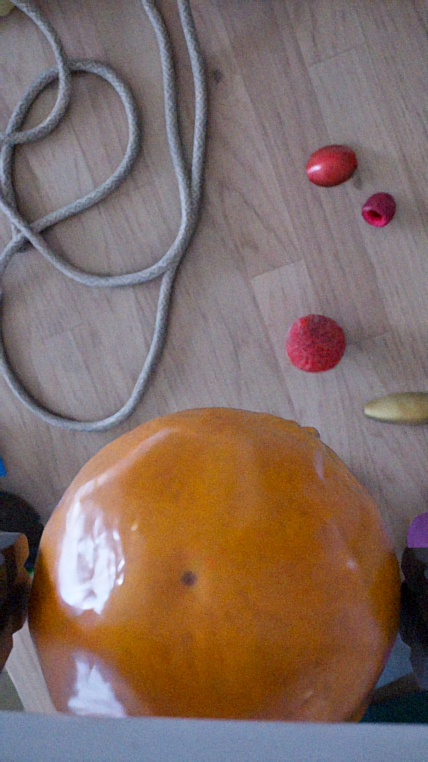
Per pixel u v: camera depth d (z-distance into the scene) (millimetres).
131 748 53
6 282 458
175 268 431
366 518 93
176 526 84
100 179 432
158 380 455
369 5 384
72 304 453
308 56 396
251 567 80
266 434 99
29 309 459
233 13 397
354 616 82
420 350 422
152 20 399
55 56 419
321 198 412
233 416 104
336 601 81
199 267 434
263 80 403
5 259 439
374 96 394
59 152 432
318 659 80
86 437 473
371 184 406
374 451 441
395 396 428
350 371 432
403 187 403
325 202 412
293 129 406
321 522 85
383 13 384
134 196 431
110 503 90
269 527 83
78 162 432
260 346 439
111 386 461
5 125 434
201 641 79
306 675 80
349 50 391
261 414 108
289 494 88
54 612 88
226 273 432
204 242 430
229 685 78
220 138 414
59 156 433
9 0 407
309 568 81
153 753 52
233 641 78
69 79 411
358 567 85
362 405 436
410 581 102
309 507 87
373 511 97
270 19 394
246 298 433
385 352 426
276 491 87
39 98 427
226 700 78
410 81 389
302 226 418
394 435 437
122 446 101
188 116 414
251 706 78
